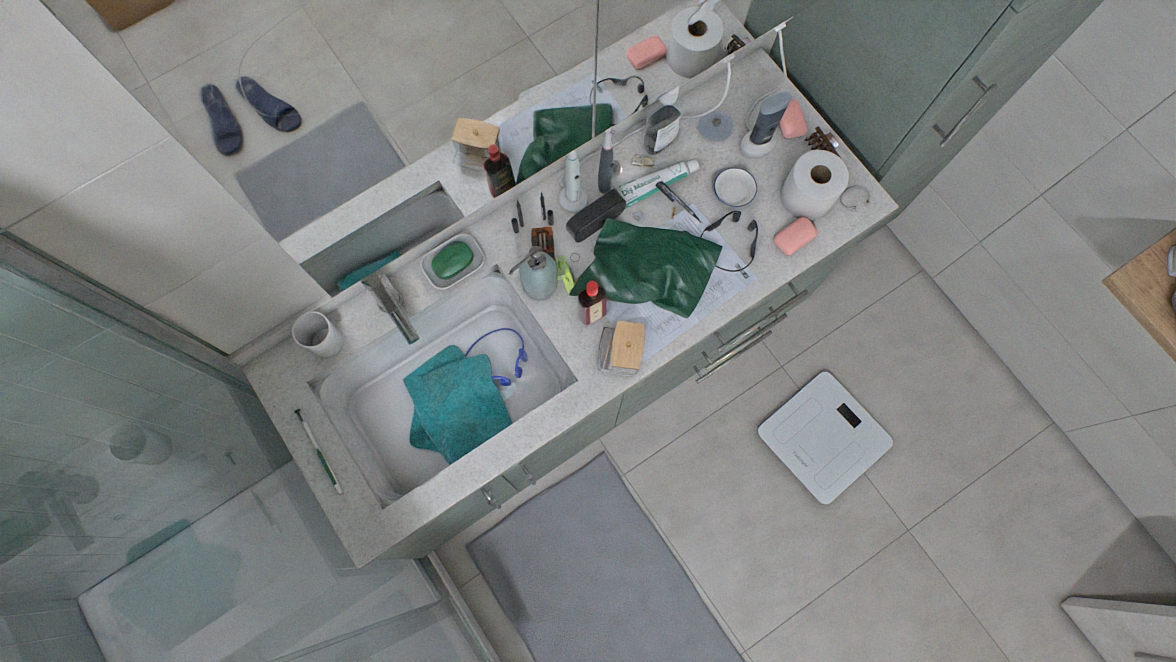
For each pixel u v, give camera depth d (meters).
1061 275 1.977
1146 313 1.537
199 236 1.130
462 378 1.651
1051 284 2.026
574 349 1.532
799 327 2.431
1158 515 2.178
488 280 1.618
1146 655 1.946
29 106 0.790
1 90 0.757
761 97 1.668
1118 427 2.115
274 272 1.334
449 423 1.612
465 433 1.606
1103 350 2.000
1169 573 2.227
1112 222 1.751
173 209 1.048
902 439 2.336
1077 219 1.831
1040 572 2.231
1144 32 1.448
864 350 2.409
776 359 2.406
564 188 1.606
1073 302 1.995
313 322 1.497
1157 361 1.867
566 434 1.647
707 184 1.622
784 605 2.216
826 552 2.253
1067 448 2.323
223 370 1.482
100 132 0.869
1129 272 1.560
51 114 0.813
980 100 1.384
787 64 1.757
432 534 1.741
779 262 1.574
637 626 2.201
